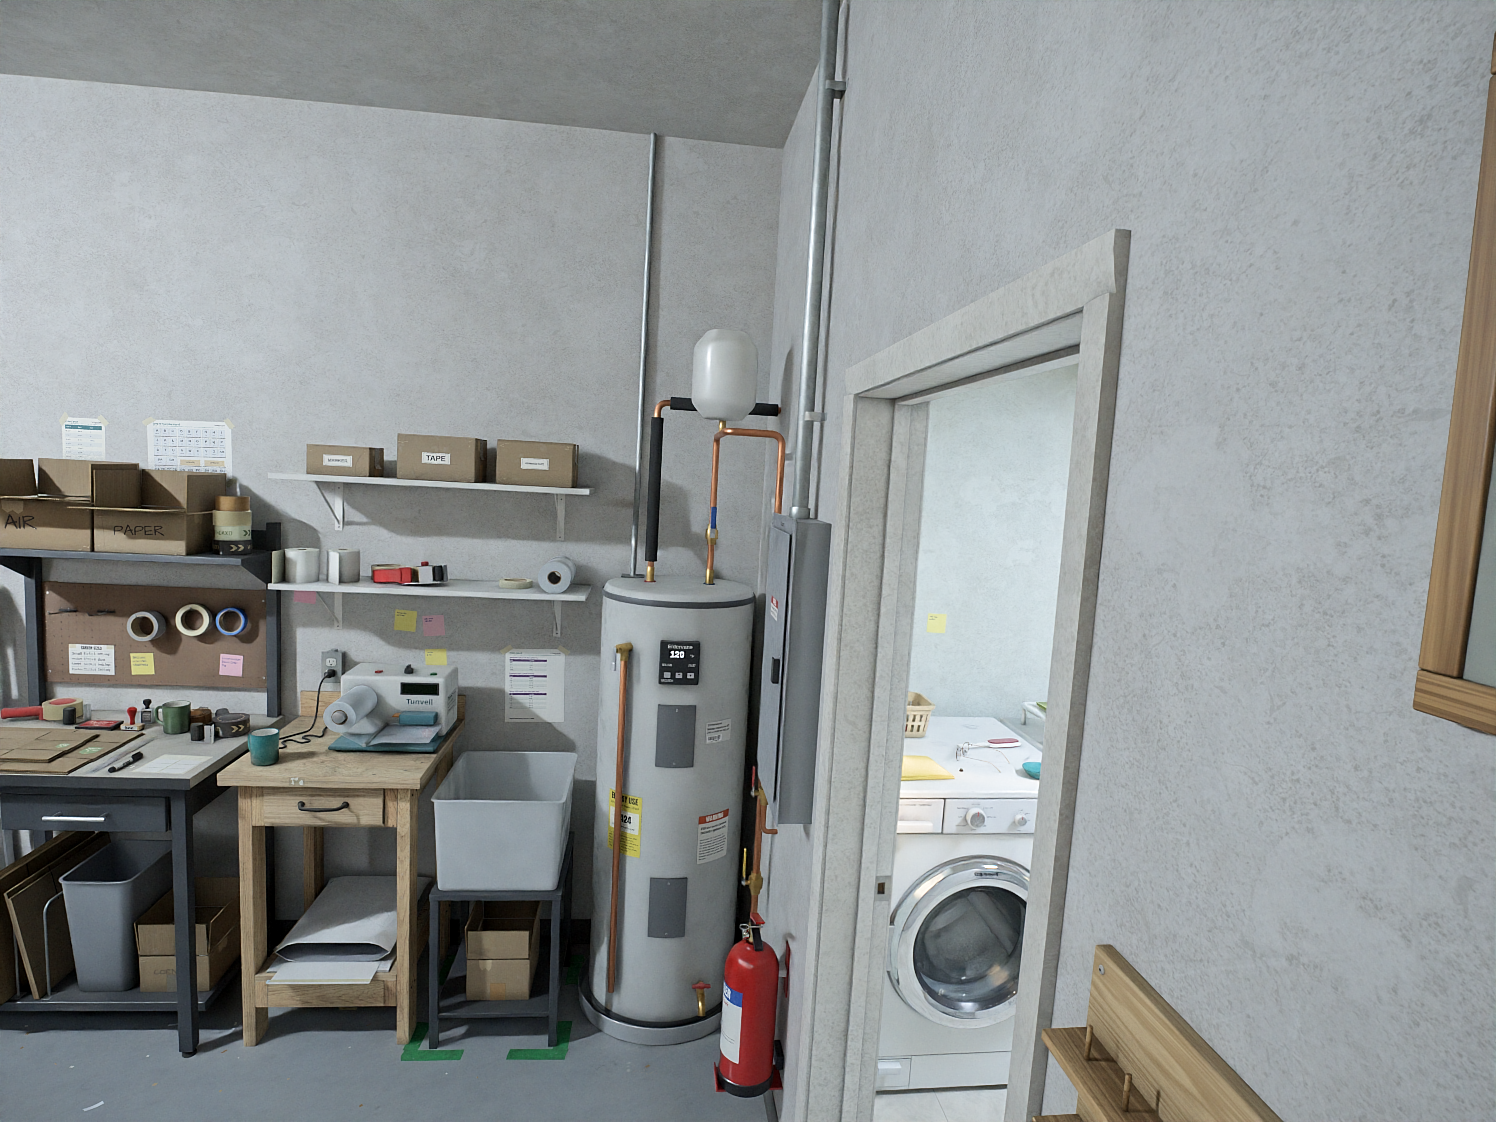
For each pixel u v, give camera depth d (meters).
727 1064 2.136
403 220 2.816
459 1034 2.611
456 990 2.655
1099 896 0.733
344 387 2.850
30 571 2.736
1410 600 0.444
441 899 2.486
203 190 2.727
